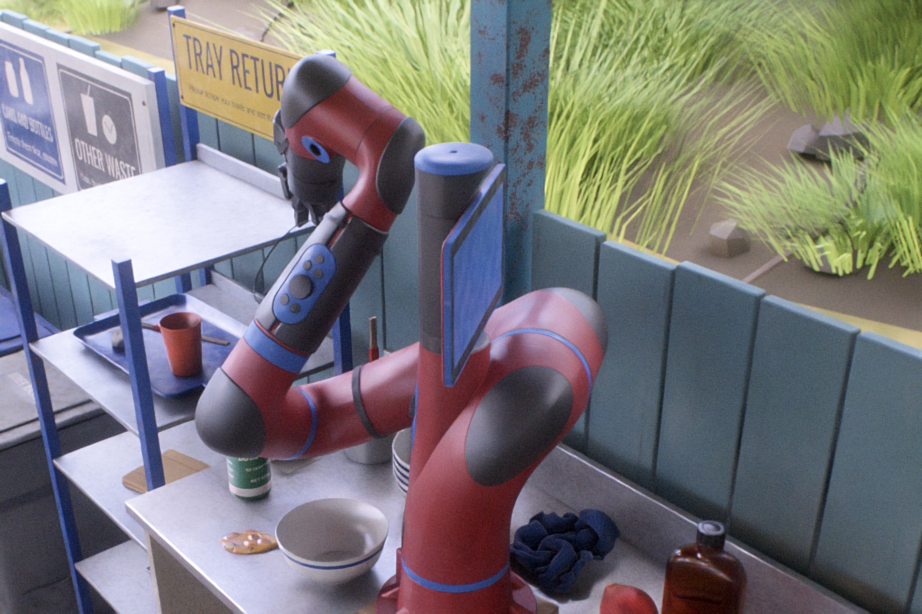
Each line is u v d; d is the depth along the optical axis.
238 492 1.910
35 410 2.762
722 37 7.086
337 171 1.668
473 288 1.357
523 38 1.658
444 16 7.603
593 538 1.714
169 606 2.040
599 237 1.699
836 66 6.191
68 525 2.613
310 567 1.667
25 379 2.890
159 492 1.948
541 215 1.772
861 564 1.520
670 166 6.307
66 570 2.936
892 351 1.380
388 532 1.821
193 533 1.848
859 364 1.421
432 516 1.482
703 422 1.653
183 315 2.224
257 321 1.599
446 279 1.251
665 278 1.619
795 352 1.489
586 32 6.851
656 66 6.478
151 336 2.366
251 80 2.127
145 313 2.442
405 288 2.111
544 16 1.664
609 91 6.735
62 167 2.963
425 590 1.554
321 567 1.660
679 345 1.640
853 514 1.503
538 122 1.737
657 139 6.150
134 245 2.070
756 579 1.585
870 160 5.301
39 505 2.807
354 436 1.736
